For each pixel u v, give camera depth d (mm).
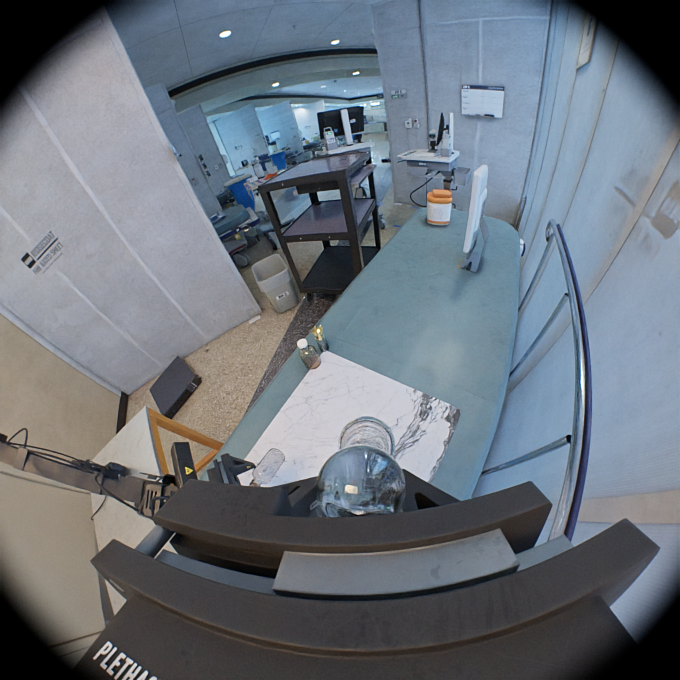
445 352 614
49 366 957
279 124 6461
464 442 465
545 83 786
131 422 664
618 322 278
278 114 6090
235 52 1899
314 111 7991
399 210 2837
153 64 1249
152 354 1699
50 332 980
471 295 719
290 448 539
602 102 235
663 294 159
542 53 642
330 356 682
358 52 2823
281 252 2662
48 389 895
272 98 5771
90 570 562
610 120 229
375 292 810
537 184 1193
